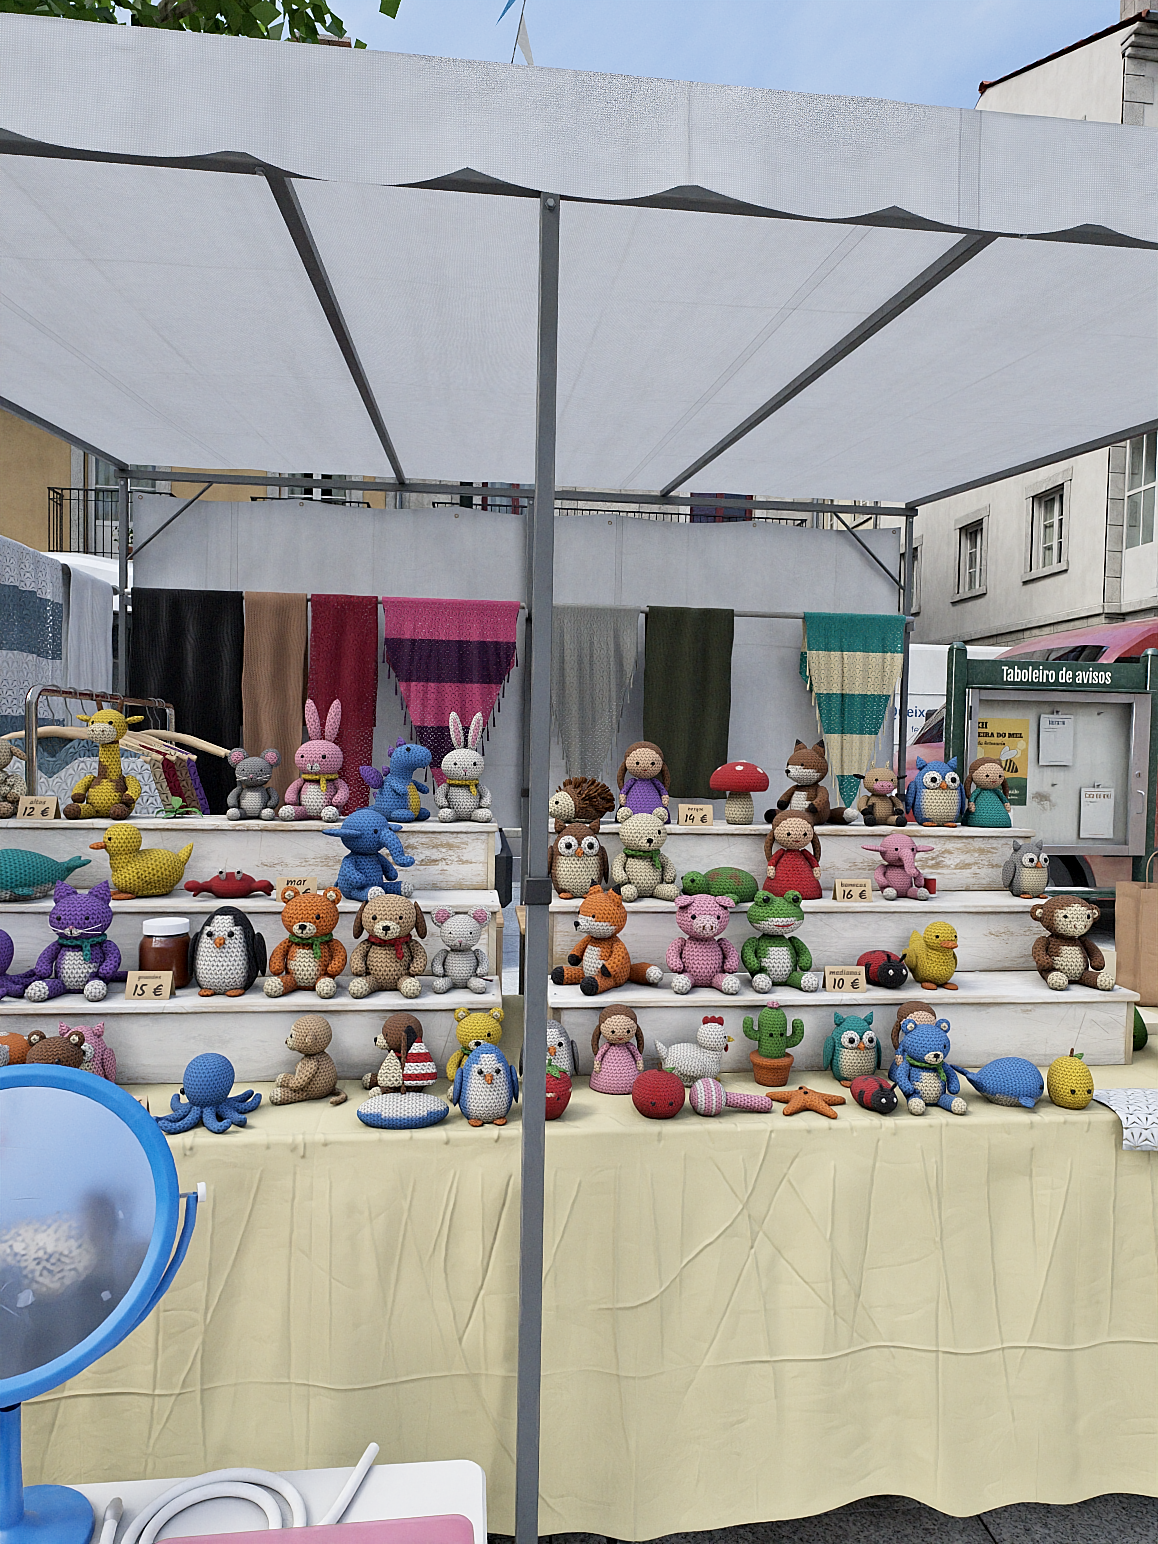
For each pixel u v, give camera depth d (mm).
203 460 3544
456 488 3777
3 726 2718
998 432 2730
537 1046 1304
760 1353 1443
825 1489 1454
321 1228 1358
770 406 2457
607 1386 1414
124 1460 1343
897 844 1926
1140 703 4071
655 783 2055
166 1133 1364
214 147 1061
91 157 1217
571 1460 1416
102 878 1860
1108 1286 1508
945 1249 1468
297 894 1658
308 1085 1488
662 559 3920
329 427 2945
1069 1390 1495
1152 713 4105
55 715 3051
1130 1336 1514
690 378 2297
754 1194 1439
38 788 2222
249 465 3636
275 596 3649
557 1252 1403
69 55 1042
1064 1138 1490
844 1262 1445
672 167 1116
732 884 1836
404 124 1090
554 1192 1398
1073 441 2833
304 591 3764
